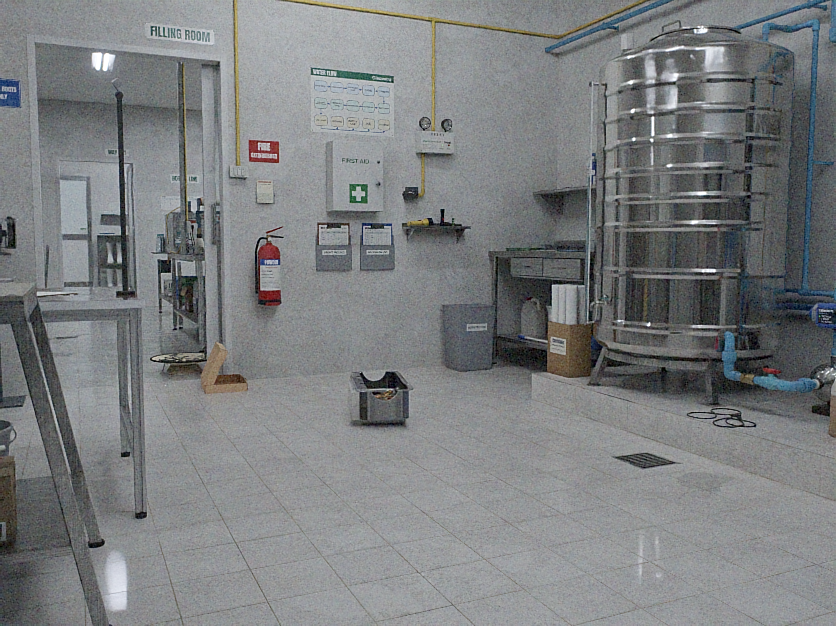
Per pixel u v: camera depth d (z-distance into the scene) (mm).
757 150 3433
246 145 4892
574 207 5710
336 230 5179
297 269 5096
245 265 4948
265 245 4869
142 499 2453
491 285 5734
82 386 4748
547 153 5853
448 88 5460
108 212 13177
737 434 3016
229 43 4799
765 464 2897
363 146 5065
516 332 5860
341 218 5198
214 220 4921
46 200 10303
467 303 5660
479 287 5692
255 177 4932
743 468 2995
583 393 3929
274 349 5071
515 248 5559
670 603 1878
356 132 5194
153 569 2069
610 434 3566
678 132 3451
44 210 10302
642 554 2176
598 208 3888
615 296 3729
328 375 5168
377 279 5343
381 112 5259
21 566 2086
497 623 1776
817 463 2692
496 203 5698
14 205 4367
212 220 4971
